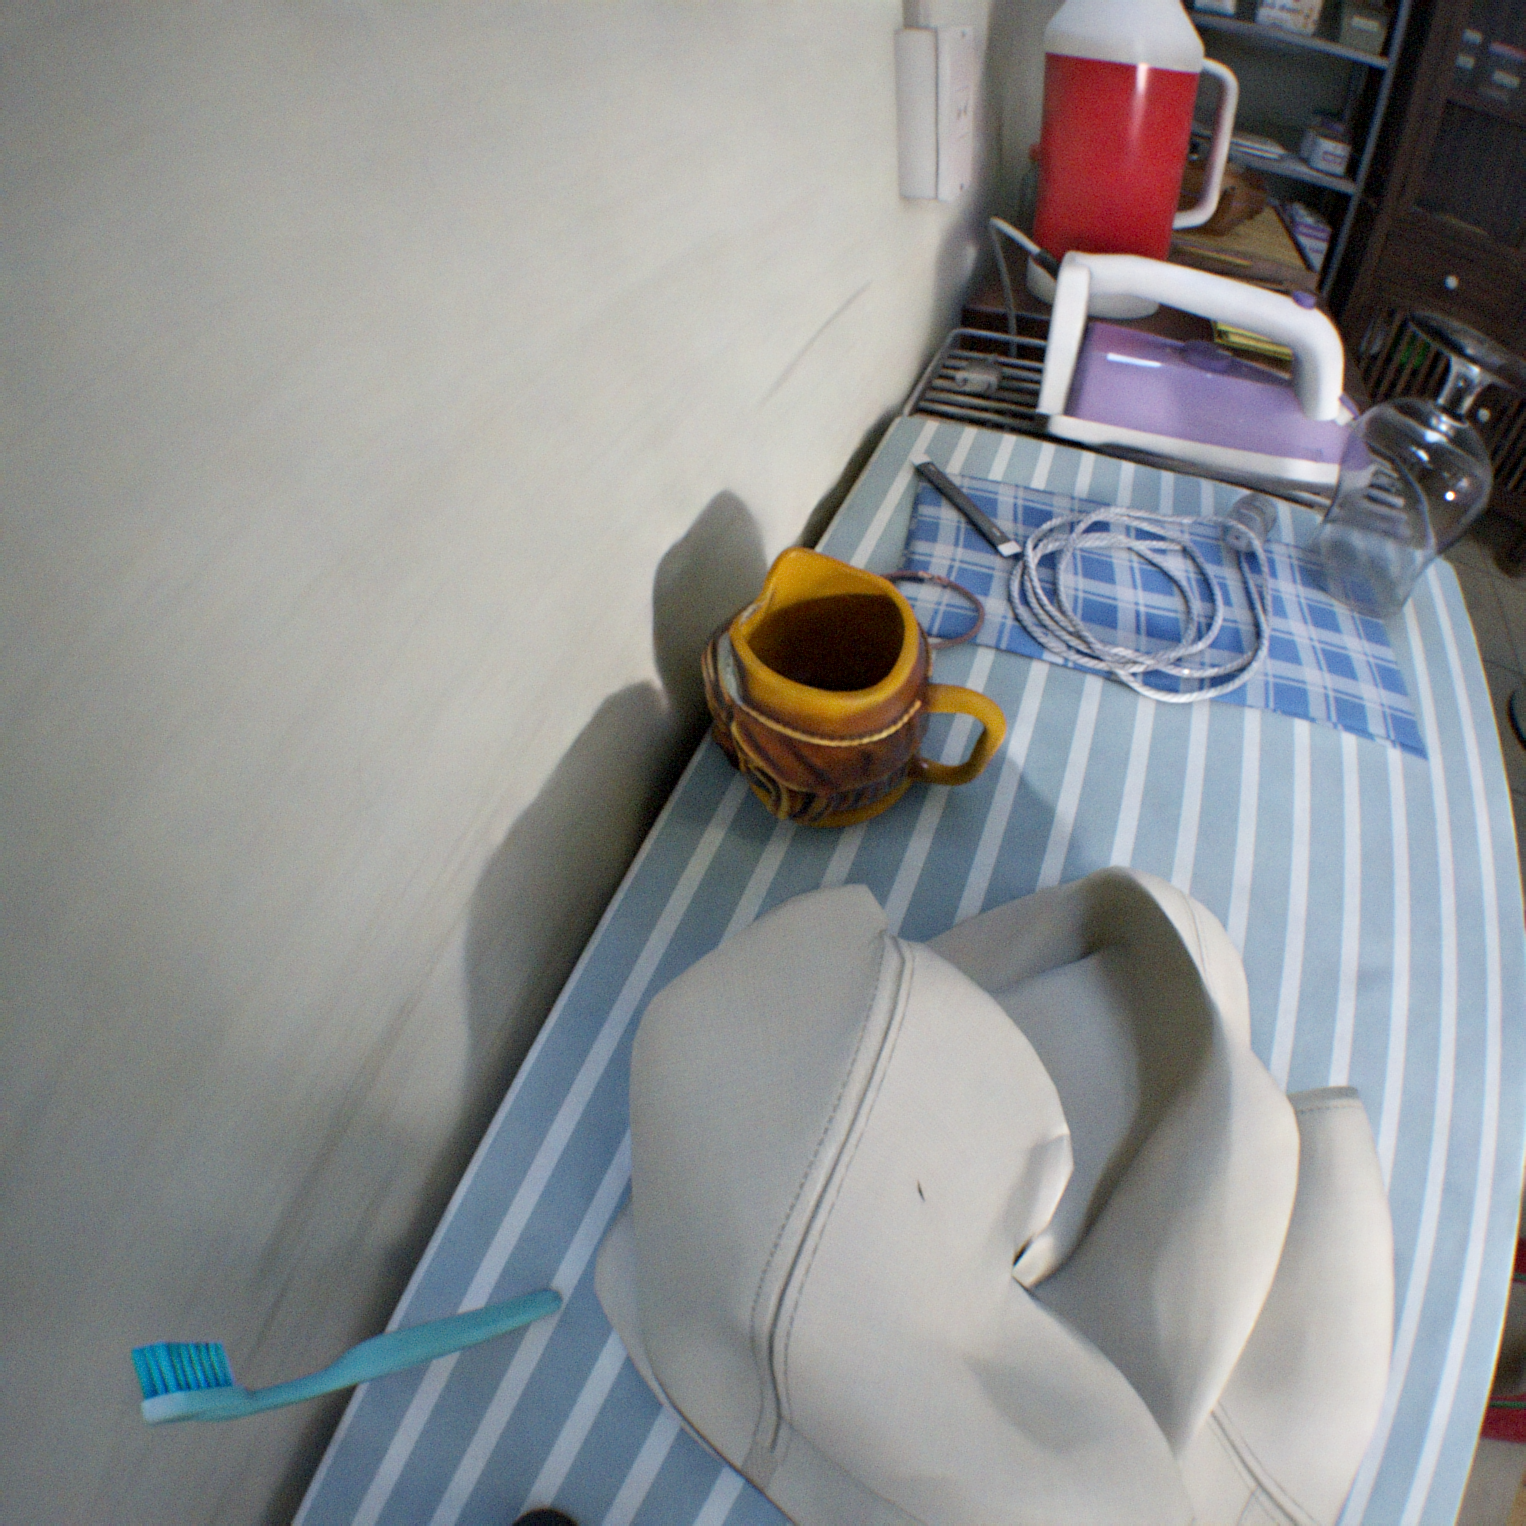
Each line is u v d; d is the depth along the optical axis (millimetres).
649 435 253
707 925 287
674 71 180
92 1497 85
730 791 322
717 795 322
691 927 287
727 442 310
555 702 252
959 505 411
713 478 309
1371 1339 139
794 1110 155
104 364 82
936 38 303
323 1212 185
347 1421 175
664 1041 183
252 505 123
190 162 78
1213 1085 145
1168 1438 127
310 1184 179
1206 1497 128
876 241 395
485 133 134
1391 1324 145
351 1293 202
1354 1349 139
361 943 188
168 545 107
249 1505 143
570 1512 159
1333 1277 150
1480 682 309
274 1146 163
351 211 114
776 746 255
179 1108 131
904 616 259
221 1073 144
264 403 116
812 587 282
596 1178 232
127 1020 116
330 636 153
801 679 329
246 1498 142
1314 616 344
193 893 131
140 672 109
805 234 308
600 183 177
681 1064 175
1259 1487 132
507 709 227
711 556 332
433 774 202
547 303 181
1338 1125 177
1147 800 297
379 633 168
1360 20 727
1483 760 282
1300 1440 134
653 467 263
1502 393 1102
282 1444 163
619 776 312
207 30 66
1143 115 408
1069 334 424
